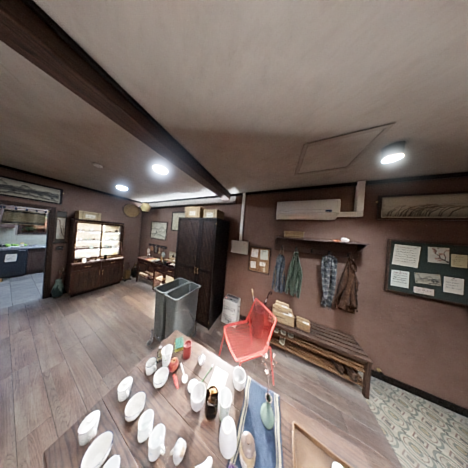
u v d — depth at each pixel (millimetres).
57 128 1080
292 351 1600
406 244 1384
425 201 1334
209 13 452
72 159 1600
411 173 1313
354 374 1312
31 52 515
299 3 419
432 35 460
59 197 2490
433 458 925
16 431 895
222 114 831
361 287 1549
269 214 2117
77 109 882
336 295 1615
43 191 2315
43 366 1303
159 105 805
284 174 1545
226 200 2409
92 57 598
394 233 1436
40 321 1871
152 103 796
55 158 1610
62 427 929
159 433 545
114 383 1211
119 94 724
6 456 799
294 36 488
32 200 2223
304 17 444
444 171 1236
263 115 815
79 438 505
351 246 1590
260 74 610
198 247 2092
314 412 1122
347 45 499
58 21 498
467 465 906
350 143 979
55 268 2514
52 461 471
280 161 1290
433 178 1303
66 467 462
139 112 830
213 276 1979
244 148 1140
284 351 1702
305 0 413
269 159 1271
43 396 1083
